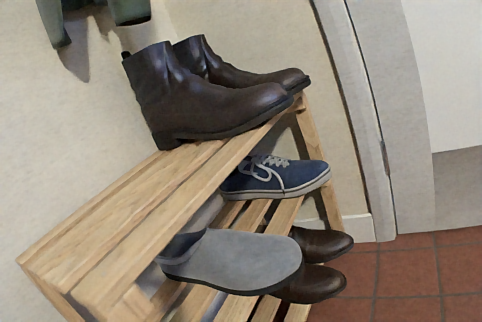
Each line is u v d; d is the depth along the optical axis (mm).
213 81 530
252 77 514
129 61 438
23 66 335
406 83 502
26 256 274
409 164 577
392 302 513
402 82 504
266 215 830
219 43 626
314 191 719
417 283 524
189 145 461
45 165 357
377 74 519
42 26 362
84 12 434
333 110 595
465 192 543
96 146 440
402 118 538
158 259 436
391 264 607
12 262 289
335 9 479
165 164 408
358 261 664
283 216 515
